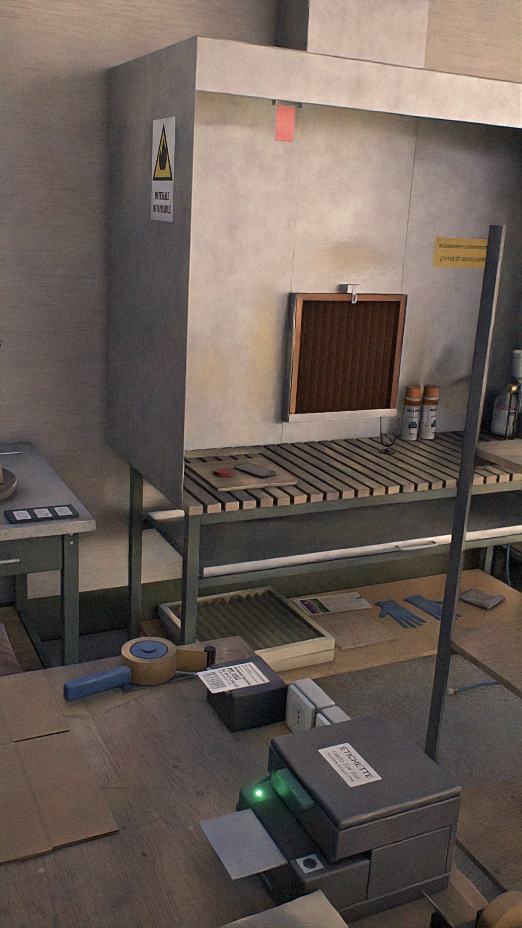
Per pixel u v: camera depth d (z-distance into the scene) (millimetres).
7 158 3052
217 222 3184
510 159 3663
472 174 3602
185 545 2815
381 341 3597
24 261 3170
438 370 3800
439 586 3981
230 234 3218
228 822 1217
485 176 3632
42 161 3104
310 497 2939
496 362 3929
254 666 1664
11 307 3195
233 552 3079
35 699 1638
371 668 3553
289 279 3372
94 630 3702
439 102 2798
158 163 2753
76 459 3461
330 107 3252
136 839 1305
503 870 1711
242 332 3347
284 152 3222
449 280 3696
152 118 2773
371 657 3309
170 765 1481
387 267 3547
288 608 3501
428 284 3656
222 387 3374
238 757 1513
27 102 3031
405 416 3699
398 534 3345
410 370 3735
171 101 2618
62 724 1566
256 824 1216
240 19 3269
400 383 3732
